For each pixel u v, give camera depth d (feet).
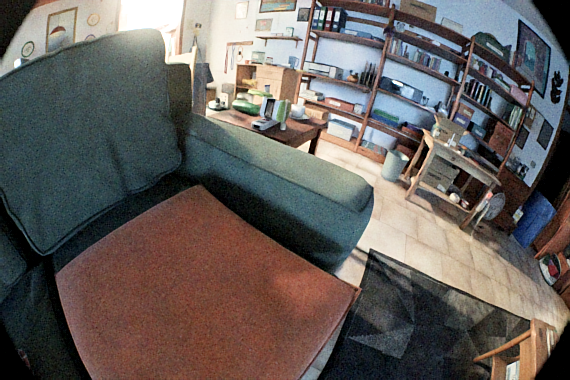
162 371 0.327
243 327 0.545
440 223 4.061
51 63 0.292
